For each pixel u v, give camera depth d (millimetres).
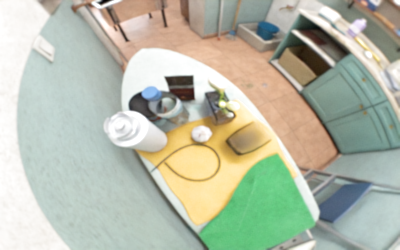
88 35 682
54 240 74
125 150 469
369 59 550
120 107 706
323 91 1088
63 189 150
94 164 265
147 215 308
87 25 736
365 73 594
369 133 787
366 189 430
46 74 216
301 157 1271
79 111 314
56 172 157
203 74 490
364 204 414
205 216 378
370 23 401
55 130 201
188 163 418
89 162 253
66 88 290
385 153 617
